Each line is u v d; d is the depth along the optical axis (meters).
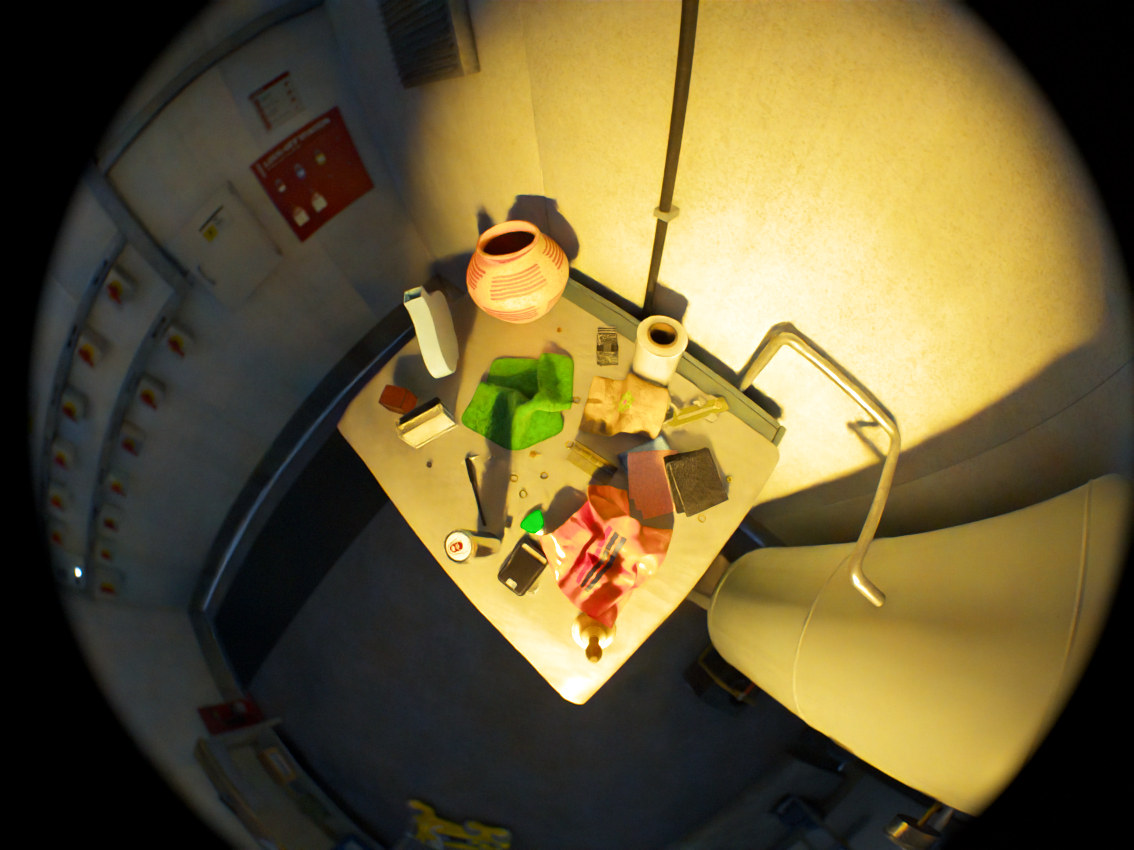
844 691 0.265
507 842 0.607
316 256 1.168
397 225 1.467
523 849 0.622
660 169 0.454
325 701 1.016
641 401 0.619
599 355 0.718
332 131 0.759
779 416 0.722
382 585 1.390
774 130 0.269
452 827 0.636
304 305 1.274
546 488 0.613
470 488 0.616
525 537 0.576
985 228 0.119
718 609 0.891
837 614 0.387
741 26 0.157
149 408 0.514
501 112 0.528
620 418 0.622
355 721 0.991
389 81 0.562
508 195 0.800
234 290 0.776
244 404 1.185
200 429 0.926
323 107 0.630
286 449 1.626
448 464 0.637
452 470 0.631
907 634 0.214
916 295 0.274
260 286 0.968
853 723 0.211
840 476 0.670
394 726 1.022
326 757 0.783
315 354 1.515
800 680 0.387
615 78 0.334
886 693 0.185
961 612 0.145
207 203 0.425
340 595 1.344
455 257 1.496
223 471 1.168
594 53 0.303
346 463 1.672
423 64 0.404
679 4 0.164
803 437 0.699
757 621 0.635
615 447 0.641
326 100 0.612
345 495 1.589
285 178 0.738
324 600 1.320
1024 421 0.165
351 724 0.974
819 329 0.469
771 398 0.701
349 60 0.493
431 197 1.122
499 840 0.602
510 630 0.518
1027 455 0.168
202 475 1.005
